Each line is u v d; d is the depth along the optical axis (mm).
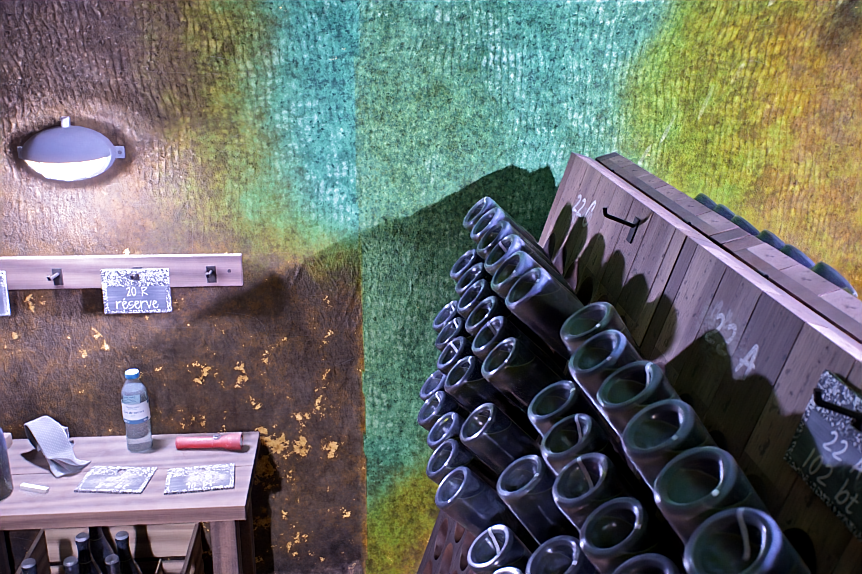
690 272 1262
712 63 2068
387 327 2242
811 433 892
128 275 2076
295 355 2245
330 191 2112
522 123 2100
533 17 1951
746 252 1259
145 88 1972
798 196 2237
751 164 2195
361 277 2194
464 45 1981
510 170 2139
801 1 1984
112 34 1884
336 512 2415
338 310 2217
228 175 2076
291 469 2353
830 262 2306
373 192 2122
